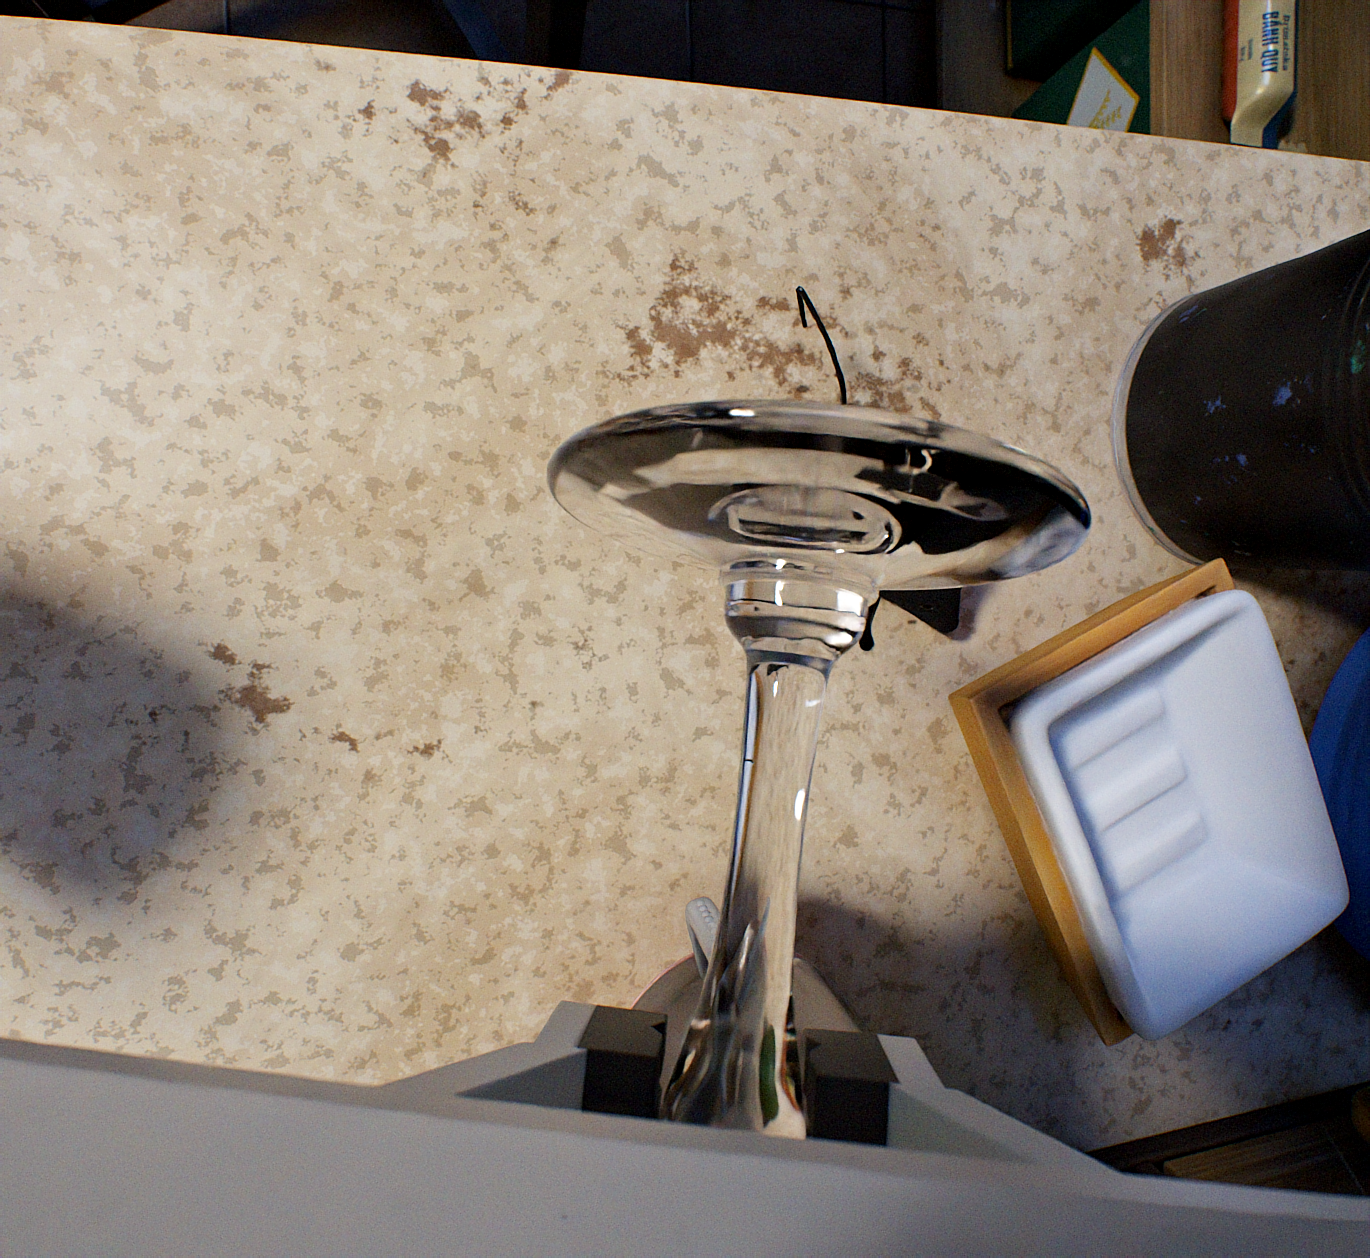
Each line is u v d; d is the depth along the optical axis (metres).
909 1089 0.083
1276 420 0.205
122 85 0.193
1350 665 0.284
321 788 0.213
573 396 0.222
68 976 0.202
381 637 0.214
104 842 0.202
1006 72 1.024
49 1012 0.201
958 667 0.254
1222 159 0.267
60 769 0.199
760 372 0.234
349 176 0.206
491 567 0.220
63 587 0.197
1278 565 0.243
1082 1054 0.274
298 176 0.203
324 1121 0.051
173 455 0.201
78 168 0.192
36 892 0.199
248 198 0.201
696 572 0.233
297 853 0.213
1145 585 0.269
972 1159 0.054
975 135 0.246
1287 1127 0.285
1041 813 0.222
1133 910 0.248
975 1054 0.264
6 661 0.195
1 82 0.188
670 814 0.236
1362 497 0.192
